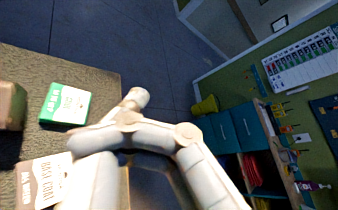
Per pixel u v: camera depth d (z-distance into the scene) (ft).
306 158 4.233
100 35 4.297
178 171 0.268
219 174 0.196
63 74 0.940
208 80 6.940
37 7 3.282
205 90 7.016
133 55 5.037
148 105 4.760
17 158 0.676
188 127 0.258
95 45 4.056
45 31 3.235
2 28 2.711
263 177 4.233
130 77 4.600
